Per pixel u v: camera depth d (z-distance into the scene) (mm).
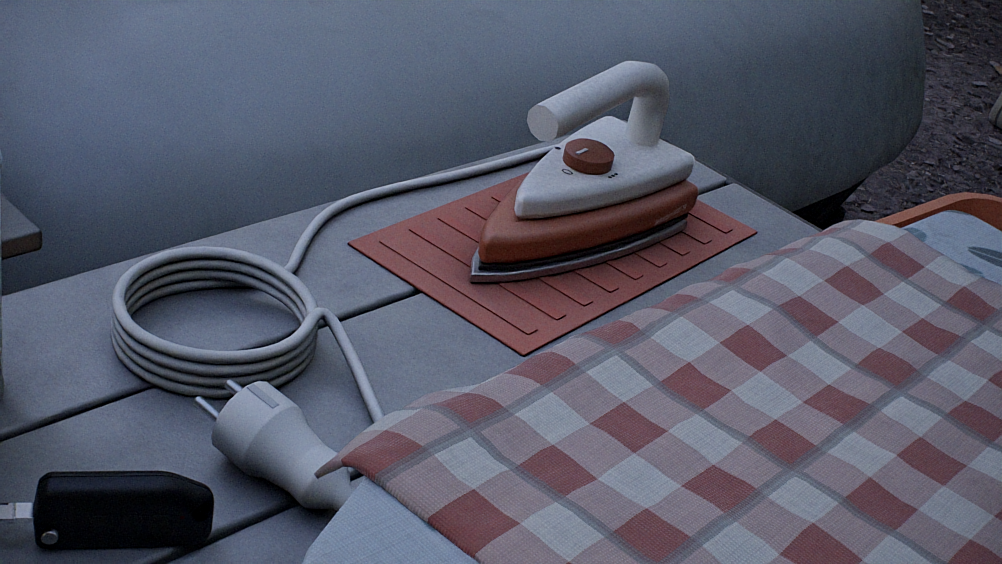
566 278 798
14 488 582
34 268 1114
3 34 1210
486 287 776
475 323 744
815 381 607
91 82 1160
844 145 1638
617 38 1405
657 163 837
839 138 1626
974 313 682
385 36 1264
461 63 1282
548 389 563
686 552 498
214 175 1141
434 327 738
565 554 487
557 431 544
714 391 586
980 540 532
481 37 1306
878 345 641
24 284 1117
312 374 685
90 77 1163
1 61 1186
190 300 720
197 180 1137
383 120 1215
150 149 1129
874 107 1681
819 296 662
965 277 709
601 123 871
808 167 1591
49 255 1115
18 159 1129
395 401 678
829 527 524
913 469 565
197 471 612
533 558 483
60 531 553
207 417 644
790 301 651
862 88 1656
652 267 826
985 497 558
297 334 669
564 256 799
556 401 558
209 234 1139
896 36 1723
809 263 684
